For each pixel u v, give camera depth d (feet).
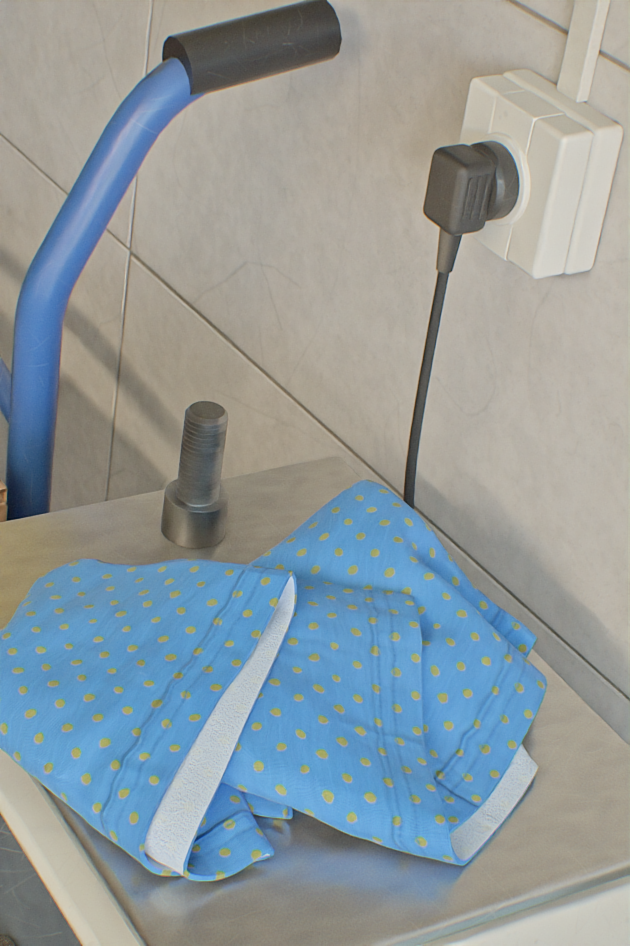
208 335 4.342
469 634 2.901
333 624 2.849
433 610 2.934
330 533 3.043
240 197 4.127
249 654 2.765
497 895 2.627
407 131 3.626
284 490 3.348
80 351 4.851
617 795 2.819
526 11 3.313
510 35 3.348
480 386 3.595
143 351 4.593
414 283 3.697
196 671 2.736
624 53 3.142
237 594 2.837
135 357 4.630
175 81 3.453
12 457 3.702
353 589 2.953
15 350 3.595
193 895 2.557
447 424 3.697
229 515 3.267
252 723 2.685
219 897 2.560
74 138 4.662
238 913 2.542
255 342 4.188
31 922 2.614
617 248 3.235
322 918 2.553
